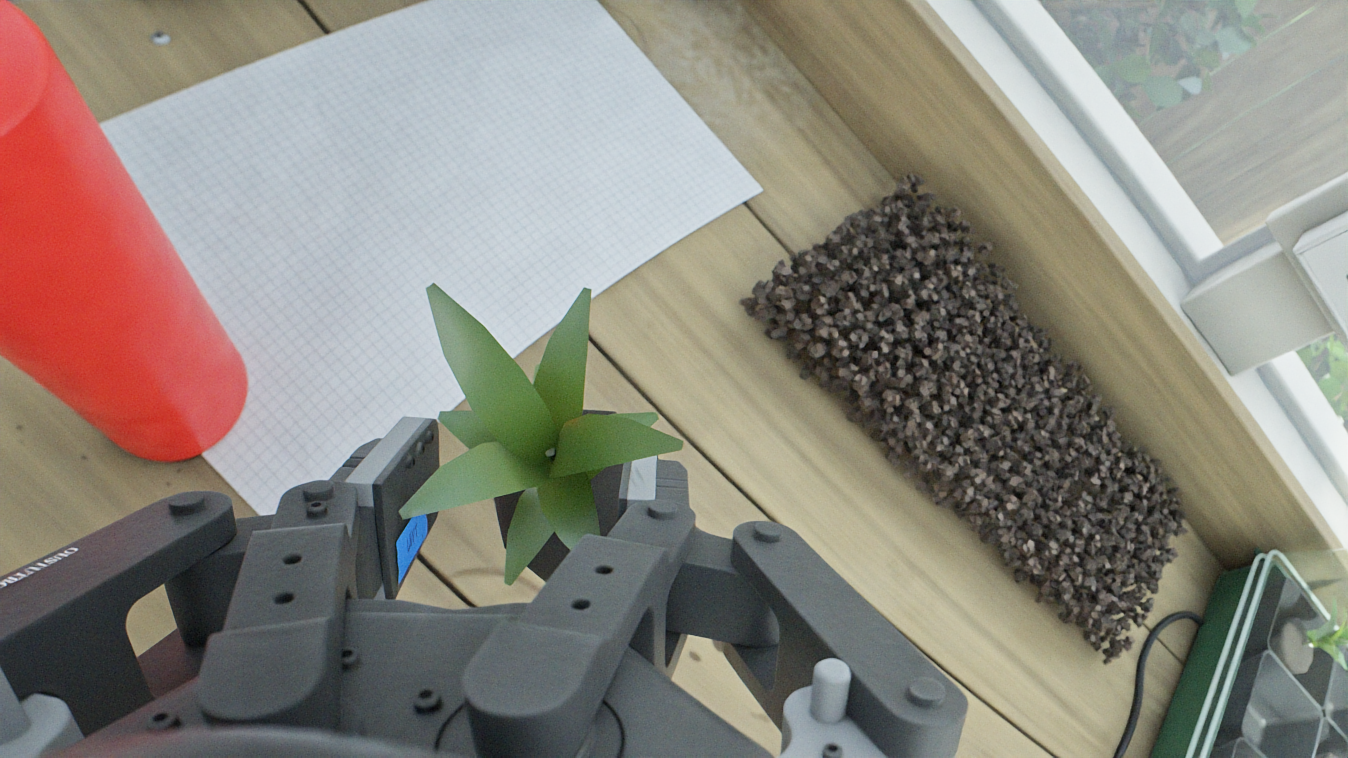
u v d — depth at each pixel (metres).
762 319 0.291
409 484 0.076
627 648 0.069
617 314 0.248
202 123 0.086
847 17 0.304
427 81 0.161
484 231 0.193
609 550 0.073
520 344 0.209
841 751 0.079
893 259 0.345
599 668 0.057
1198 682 0.491
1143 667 0.483
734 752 0.064
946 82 0.330
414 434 0.077
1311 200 0.367
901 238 0.351
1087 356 0.465
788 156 0.328
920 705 0.084
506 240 0.202
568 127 0.222
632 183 0.252
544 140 0.213
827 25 0.309
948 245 0.370
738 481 0.291
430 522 0.088
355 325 0.149
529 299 0.212
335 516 0.053
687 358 0.276
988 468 0.385
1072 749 0.425
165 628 0.089
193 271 0.093
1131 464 0.468
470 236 0.188
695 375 0.278
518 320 0.208
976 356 0.395
